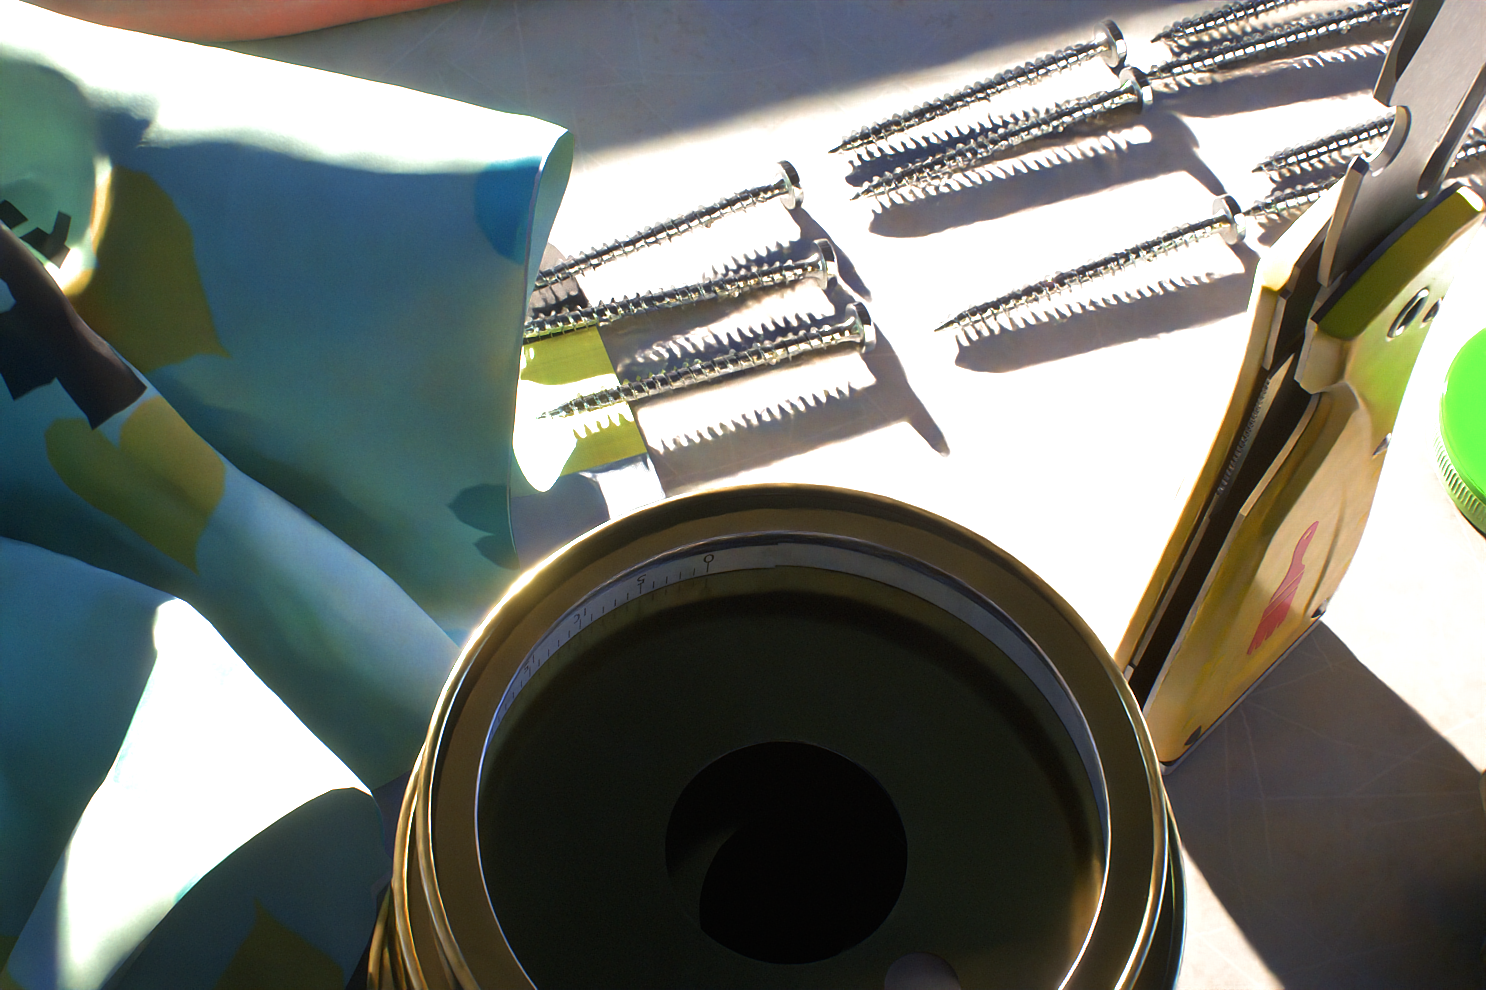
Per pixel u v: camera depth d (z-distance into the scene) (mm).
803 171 544
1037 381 521
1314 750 484
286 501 453
